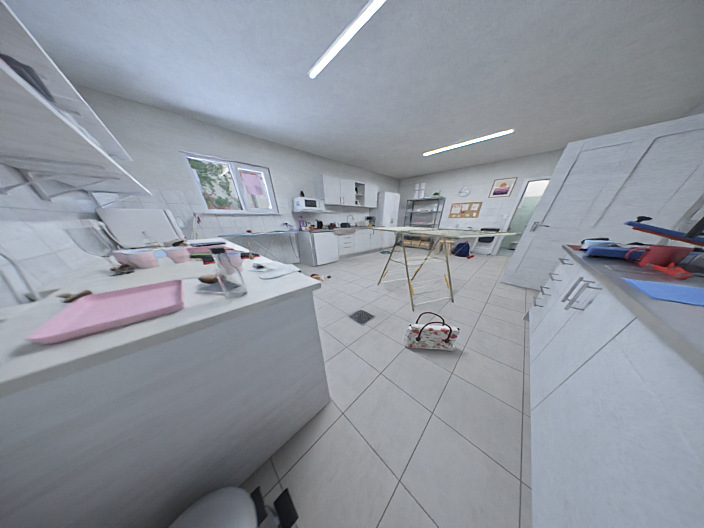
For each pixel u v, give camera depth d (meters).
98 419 0.266
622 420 0.333
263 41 1.063
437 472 0.583
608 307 0.517
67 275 0.583
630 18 0.957
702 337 0.258
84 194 1.026
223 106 1.667
